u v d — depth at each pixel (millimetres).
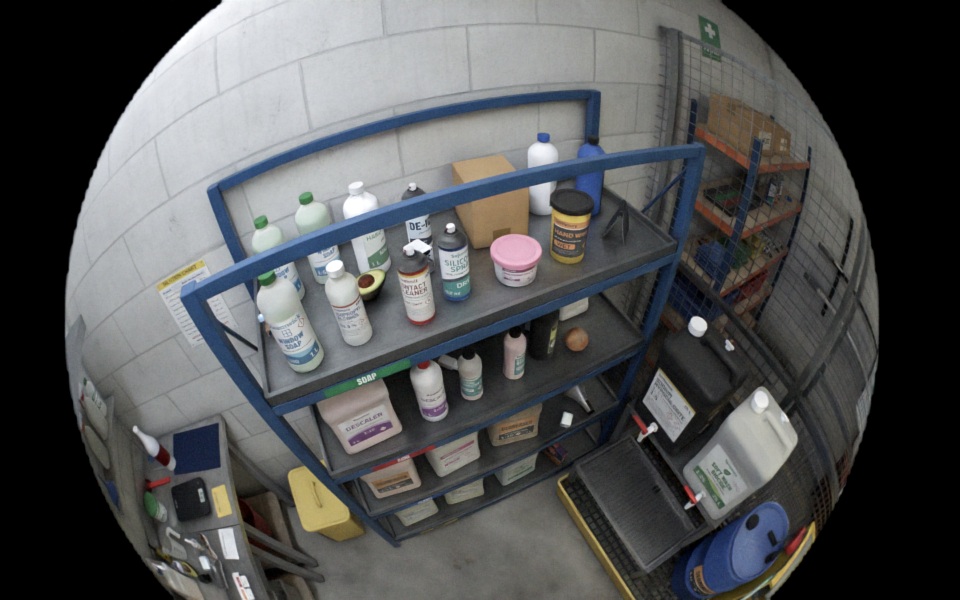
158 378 1125
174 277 949
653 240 1103
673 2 893
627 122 1309
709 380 1105
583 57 1049
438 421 1229
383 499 1464
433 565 1778
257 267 581
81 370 775
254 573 944
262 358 851
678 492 1805
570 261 1032
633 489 1588
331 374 818
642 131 1366
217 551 973
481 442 1623
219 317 1129
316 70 789
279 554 1596
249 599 842
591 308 1508
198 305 562
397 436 1199
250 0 485
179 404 1253
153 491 1082
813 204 1645
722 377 1107
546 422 1667
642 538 1441
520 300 930
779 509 1039
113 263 762
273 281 697
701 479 1185
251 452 1638
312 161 969
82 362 798
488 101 1024
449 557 1808
